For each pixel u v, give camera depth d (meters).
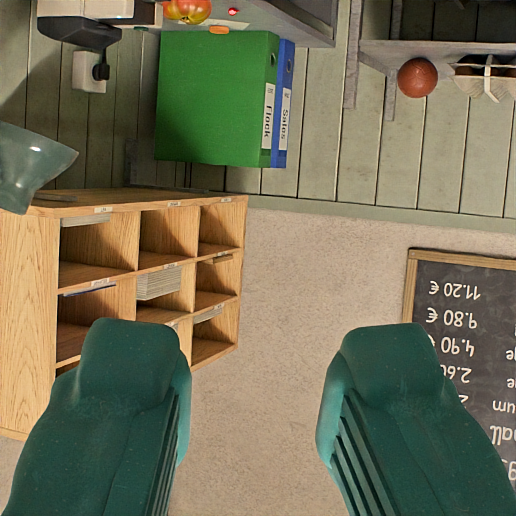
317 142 2.023
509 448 1.907
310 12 1.763
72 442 0.115
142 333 0.123
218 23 1.672
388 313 2.000
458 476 0.116
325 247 2.045
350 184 2.002
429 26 1.885
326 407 0.134
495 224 1.870
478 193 1.883
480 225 1.883
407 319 1.965
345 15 1.960
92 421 0.118
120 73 1.802
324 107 2.006
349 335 0.131
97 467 0.110
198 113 1.819
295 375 2.113
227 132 1.793
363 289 2.018
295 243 2.075
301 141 2.041
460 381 1.936
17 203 1.066
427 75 1.592
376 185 1.978
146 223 1.710
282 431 2.145
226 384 2.195
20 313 1.227
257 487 2.192
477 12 1.842
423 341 0.128
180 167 2.142
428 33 1.888
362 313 2.025
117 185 1.849
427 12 1.883
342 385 0.129
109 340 0.122
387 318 2.002
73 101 1.644
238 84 1.770
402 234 1.965
